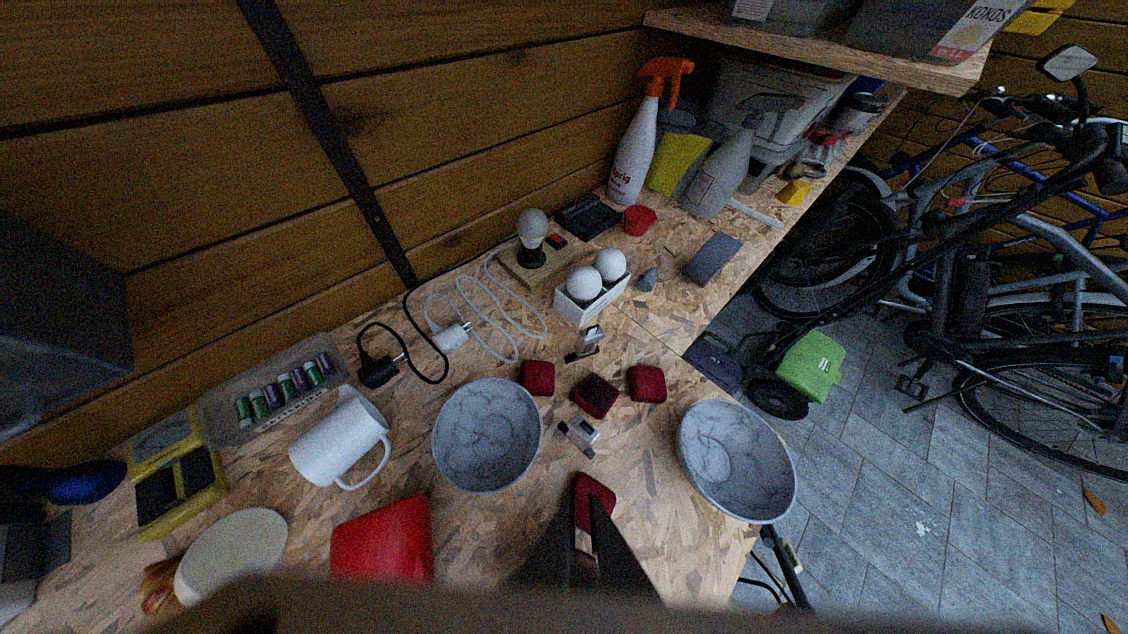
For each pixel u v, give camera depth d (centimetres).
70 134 21.7
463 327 46.2
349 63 29.6
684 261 61.9
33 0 17.9
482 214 57.6
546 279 55.7
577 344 41.5
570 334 49.5
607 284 51.0
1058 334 101.4
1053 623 96.3
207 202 29.0
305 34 26.3
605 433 39.9
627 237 66.0
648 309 53.5
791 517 111.1
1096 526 113.6
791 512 112.1
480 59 38.2
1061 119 77.2
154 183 25.9
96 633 27.1
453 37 34.3
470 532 32.8
